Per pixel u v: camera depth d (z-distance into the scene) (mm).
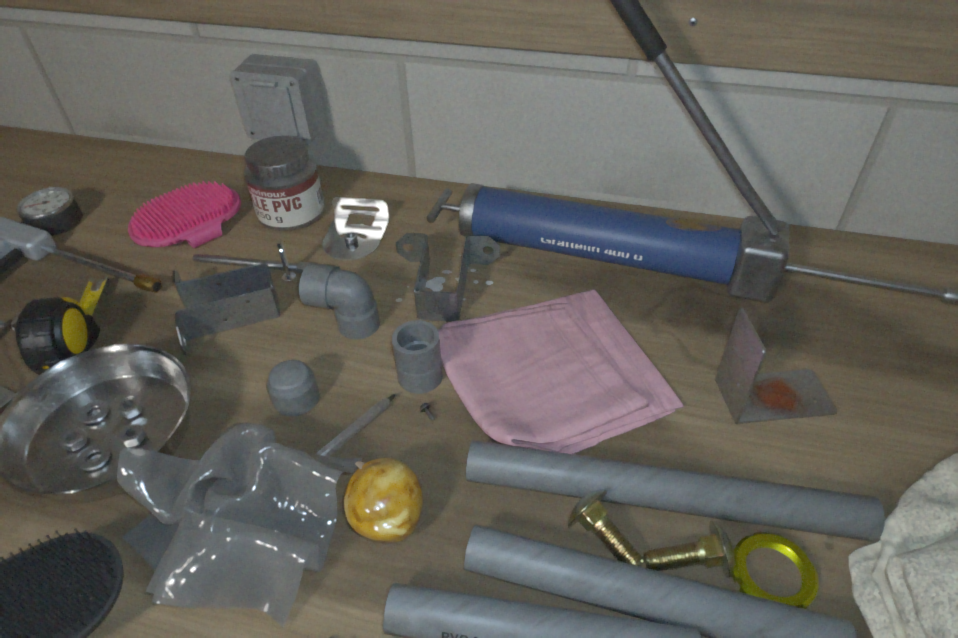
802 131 696
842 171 714
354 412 588
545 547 464
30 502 531
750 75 671
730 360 569
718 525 468
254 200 760
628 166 773
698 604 434
